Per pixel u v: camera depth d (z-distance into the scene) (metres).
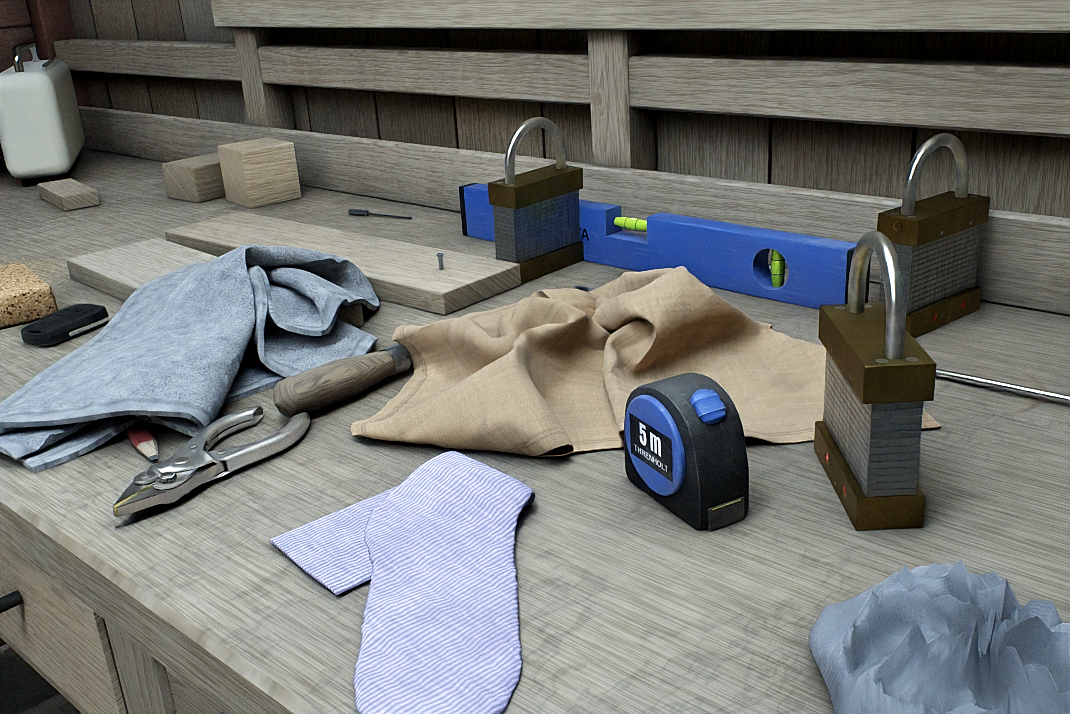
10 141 1.451
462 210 1.080
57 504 0.589
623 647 0.440
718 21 0.893
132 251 1.031
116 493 0.597
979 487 0.547
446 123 1.248
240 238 1.054
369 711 0.408
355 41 1.313
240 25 1.368
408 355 0.731
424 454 0.621
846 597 0.464
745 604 0.463
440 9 1.112
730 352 0.718
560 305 0.684
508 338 0.663
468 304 0.872
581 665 0.431
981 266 0.802
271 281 0.804
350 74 1.272
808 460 0.586
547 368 0.675
